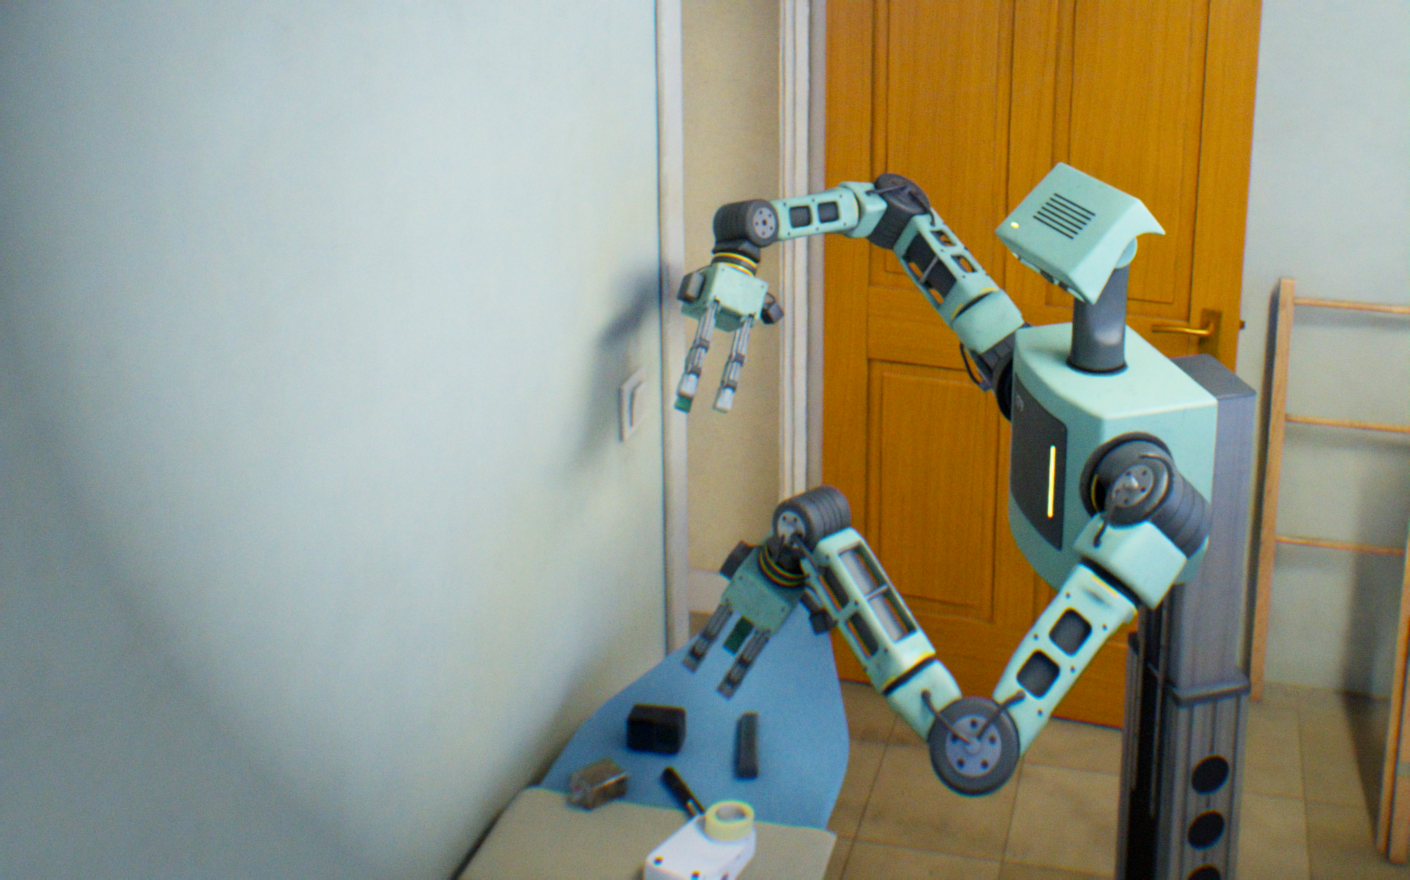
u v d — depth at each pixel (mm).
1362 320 3305
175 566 1215
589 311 2021
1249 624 3503
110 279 1121
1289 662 3506
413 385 1572
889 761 3204
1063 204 1853
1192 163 3038
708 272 1978
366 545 1500
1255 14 2936
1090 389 1828
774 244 3503
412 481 1582
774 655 2106
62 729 1102
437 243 1603
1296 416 3295
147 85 1147
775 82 3419
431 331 1602
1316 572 3447
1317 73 3208
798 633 2161
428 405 1606
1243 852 2967
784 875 1686
